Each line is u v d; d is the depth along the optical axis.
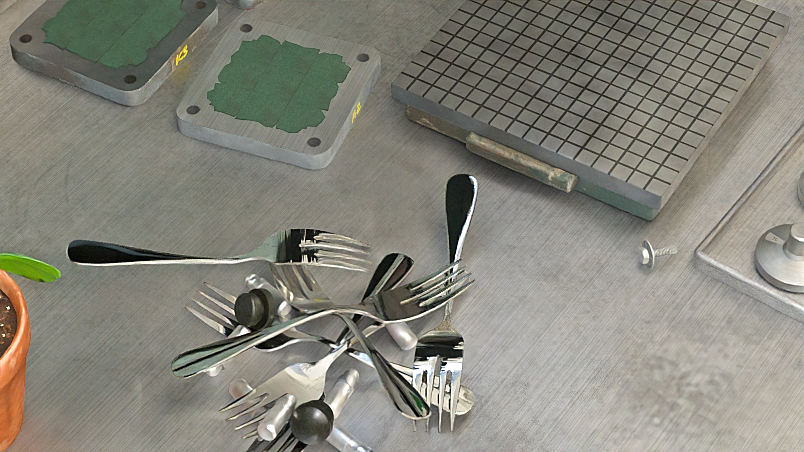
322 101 1.263
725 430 1.095
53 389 1.119
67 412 1.107
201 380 1.123
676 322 1.150
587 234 1.200
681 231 1.201
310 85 1.273
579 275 1.177
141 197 1.225
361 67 1.286
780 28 1.279
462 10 1.294
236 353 1.096
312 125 1.247
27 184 1.234
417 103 1.244
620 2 1.299
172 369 1.094
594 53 1.263
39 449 1.089
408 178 1.235
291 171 1.240
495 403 1.109
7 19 1.346
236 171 1.241
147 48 1.300
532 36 1.275
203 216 1.213
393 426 1.098
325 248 1.194
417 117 1.263
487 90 1.239
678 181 1.194
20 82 1.301
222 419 1.103
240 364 1.131
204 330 1.149
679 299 1.163
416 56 1.262
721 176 1.234
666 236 1.199
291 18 1.344
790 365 1.127
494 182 1.232
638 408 1.106
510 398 1.112
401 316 1.126
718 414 1.103
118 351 1.138
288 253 1.169
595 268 1.181
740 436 1.092
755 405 1.107
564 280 1.174
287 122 1.249
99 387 1.119
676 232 1.201
